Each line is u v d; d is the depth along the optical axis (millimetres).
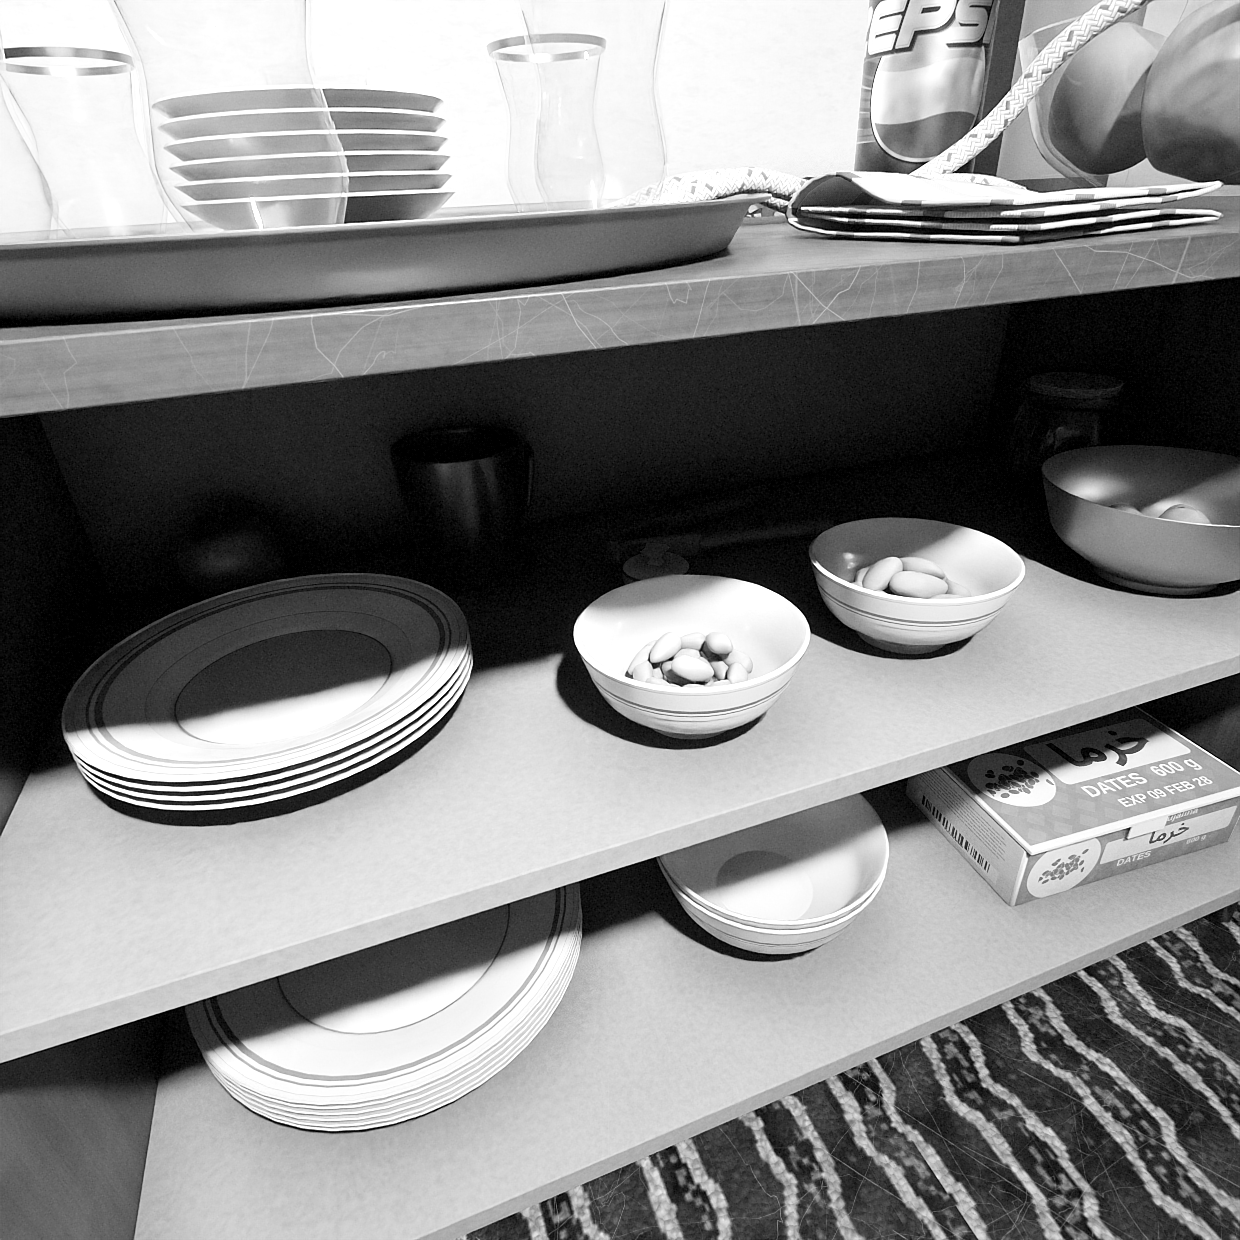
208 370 181
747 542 562
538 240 203
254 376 185
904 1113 491
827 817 548
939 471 690
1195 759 561
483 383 569
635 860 321
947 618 386
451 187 530
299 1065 405
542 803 337
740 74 562
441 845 318
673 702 328
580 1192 461
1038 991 560
